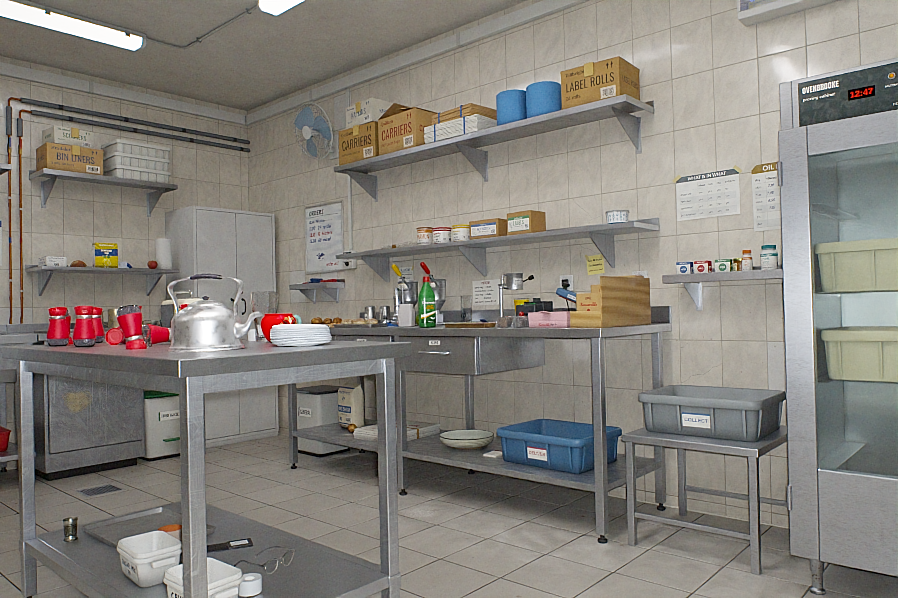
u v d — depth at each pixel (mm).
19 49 4328
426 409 4378
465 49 4142
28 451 2278
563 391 3682
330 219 5018
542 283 3770
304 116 4764
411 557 2687
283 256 5445
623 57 3431
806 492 2190
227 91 5275
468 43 4102
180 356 1526
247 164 5788
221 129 5613
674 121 3253
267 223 5398
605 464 2804
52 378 4030
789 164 2221
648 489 3352
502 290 3728
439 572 2527
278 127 5486
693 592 2297
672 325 3266
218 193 5578
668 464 3282
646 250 3354
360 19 4029
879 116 2047
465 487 3724
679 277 3034
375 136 4296
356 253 4424
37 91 4581
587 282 3578
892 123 2025
